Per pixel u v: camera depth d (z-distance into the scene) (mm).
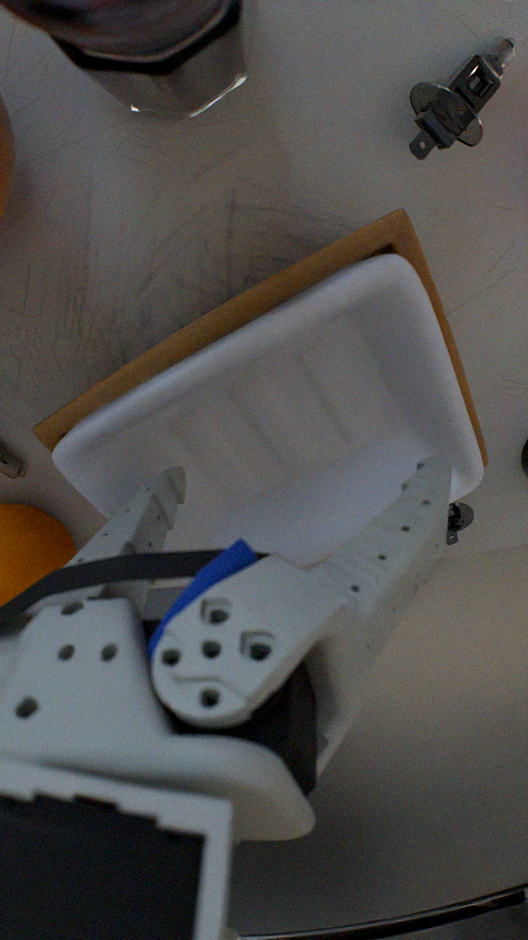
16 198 125
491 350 172
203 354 114
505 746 285
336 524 161
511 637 268
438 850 303
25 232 132
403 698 272
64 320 152
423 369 123
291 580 77
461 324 165
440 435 142
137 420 130
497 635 267
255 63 108
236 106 116
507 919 311
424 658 267
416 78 112
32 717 61
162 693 63
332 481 168
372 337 134
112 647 71
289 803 61
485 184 132
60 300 148
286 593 74
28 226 131
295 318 108
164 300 152
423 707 274
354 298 107
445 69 110
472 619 264
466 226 142
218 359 113
